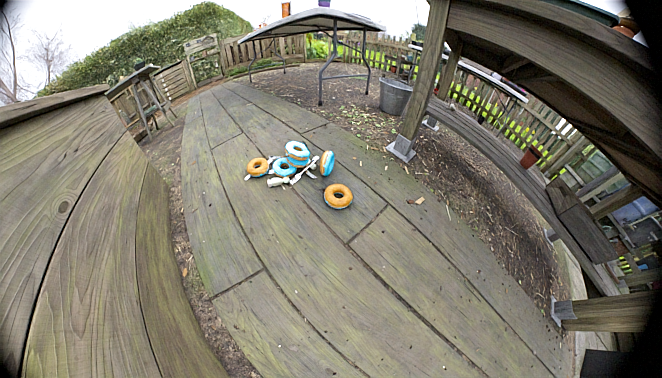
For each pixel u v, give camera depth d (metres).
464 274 0.320
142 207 0.311
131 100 1.528
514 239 0.329
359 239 0.455
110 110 0.182
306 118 0.932
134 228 0.232
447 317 0.242
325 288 0.366
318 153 0.709
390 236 0.455
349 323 0.295
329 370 0.200
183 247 0.414
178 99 2.404
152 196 0.403
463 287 0.291
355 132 0.833
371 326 0.282
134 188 0.293
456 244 0.400
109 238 0.127
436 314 0.261
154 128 1.311
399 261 0.399
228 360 0.192
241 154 0.724
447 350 0.166
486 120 1.477
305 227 0.487
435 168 0.653
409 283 0.348
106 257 0.099
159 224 0.380
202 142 0.841
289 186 0.598
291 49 2.733
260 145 0.765
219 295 0.334
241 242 0.450
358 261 0.413
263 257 0.422
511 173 0.289
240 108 1.143
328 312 0.320
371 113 1.008
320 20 0.687
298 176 0.611
